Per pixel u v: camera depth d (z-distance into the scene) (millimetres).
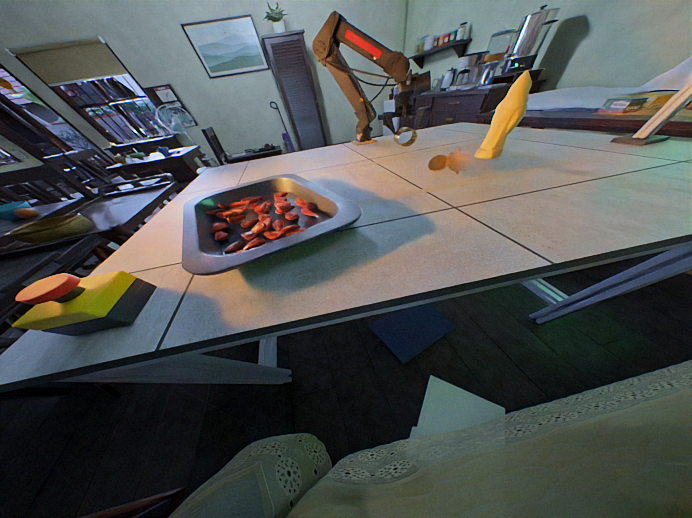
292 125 3223
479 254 235
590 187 318
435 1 2324
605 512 184
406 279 220
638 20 1209
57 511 599
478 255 234
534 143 527
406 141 747
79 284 219
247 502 340
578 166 383
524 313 880
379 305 211
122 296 223
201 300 238
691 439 248
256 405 744
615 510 183
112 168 1906
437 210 326
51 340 221
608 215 259
